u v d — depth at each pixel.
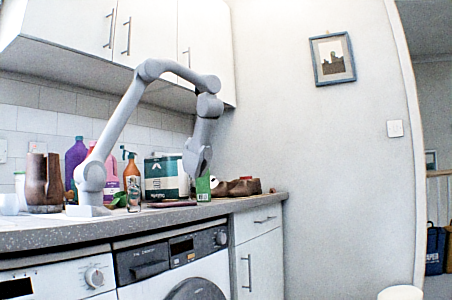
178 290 0.911
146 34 1.230
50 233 0.514
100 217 0.694
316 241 1.660
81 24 0.924
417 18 2.440
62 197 0.823
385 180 1.493
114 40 1.067
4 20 0.818
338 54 1.620
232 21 1.973
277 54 1.814
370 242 1.512
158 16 1.305
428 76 3.386
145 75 0.864
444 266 2.242
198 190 1.219
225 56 1.855
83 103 1.301
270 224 1.586
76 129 1.261
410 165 1.427
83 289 0.627
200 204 1.104
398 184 1.456
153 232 0.900
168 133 1.840
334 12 1.641
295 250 1.715
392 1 1.455
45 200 0.763
